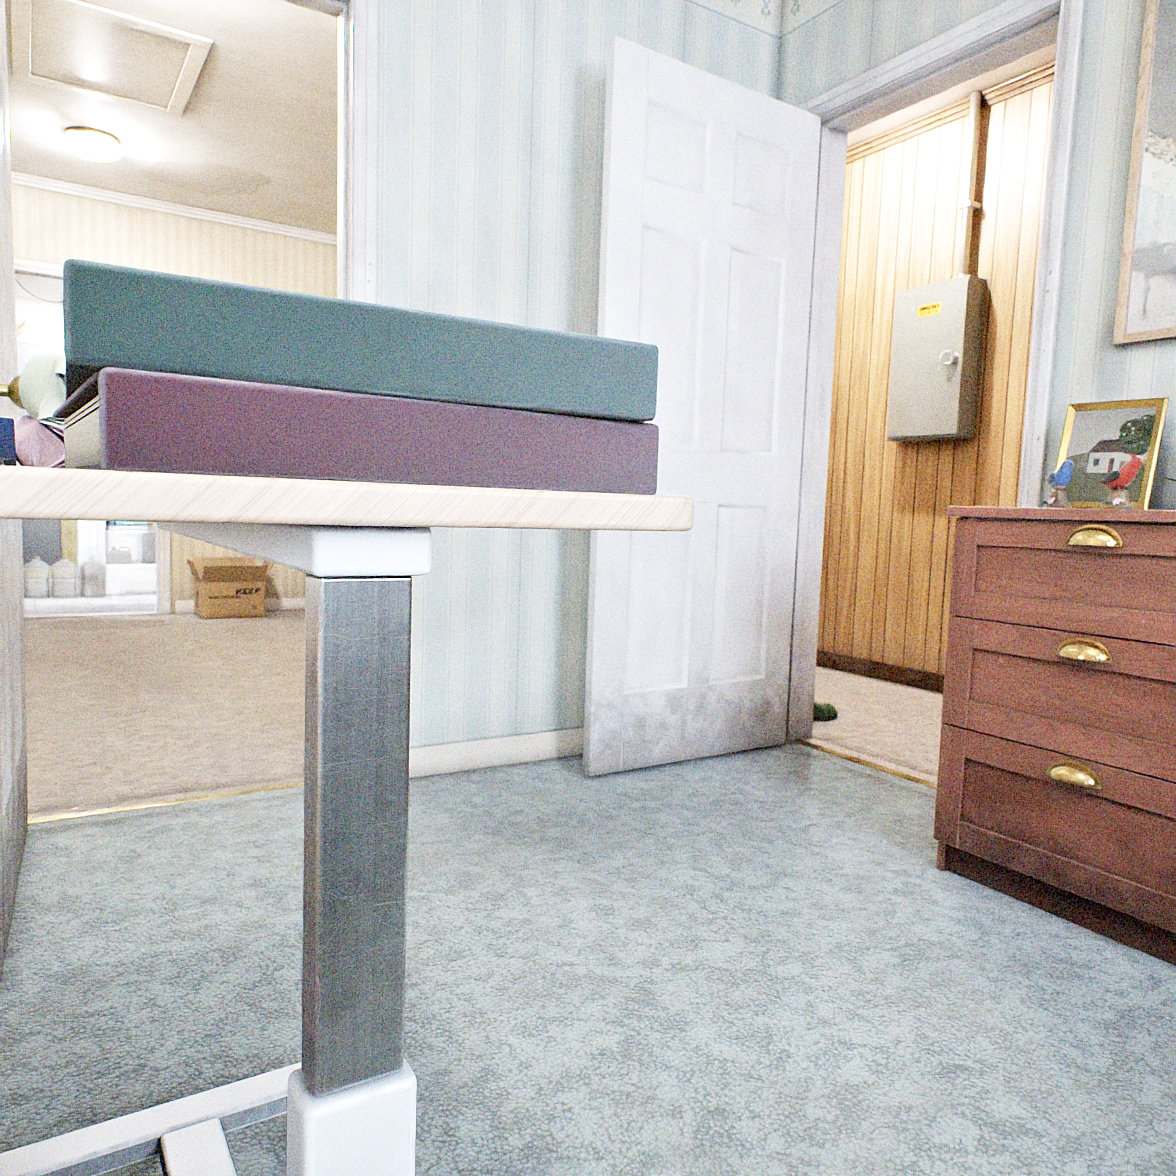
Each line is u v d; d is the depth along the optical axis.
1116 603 1.639
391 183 2.329
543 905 1.736
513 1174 1.042
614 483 0.526
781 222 2.753
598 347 0.500
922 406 3.911
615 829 2.159
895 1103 1.191
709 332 2.636
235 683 3.689
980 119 3.787
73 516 0.348
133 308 0.385
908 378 3.970
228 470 0.406
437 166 2.390
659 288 2.522
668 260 2.530
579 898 1.773
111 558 6.658
